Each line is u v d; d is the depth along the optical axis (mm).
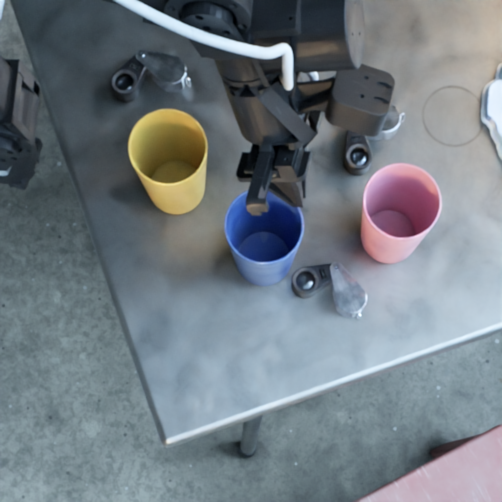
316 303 1028
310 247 1035
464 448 1305
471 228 1044
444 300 1034
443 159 1052
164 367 1014
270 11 711
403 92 1059
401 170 955
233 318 1023
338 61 728
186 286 1025
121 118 1044
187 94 1050
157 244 1029
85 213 1032
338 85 777
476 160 1053
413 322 1030
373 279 1033
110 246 1027
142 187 1036
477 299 1035
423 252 1039
